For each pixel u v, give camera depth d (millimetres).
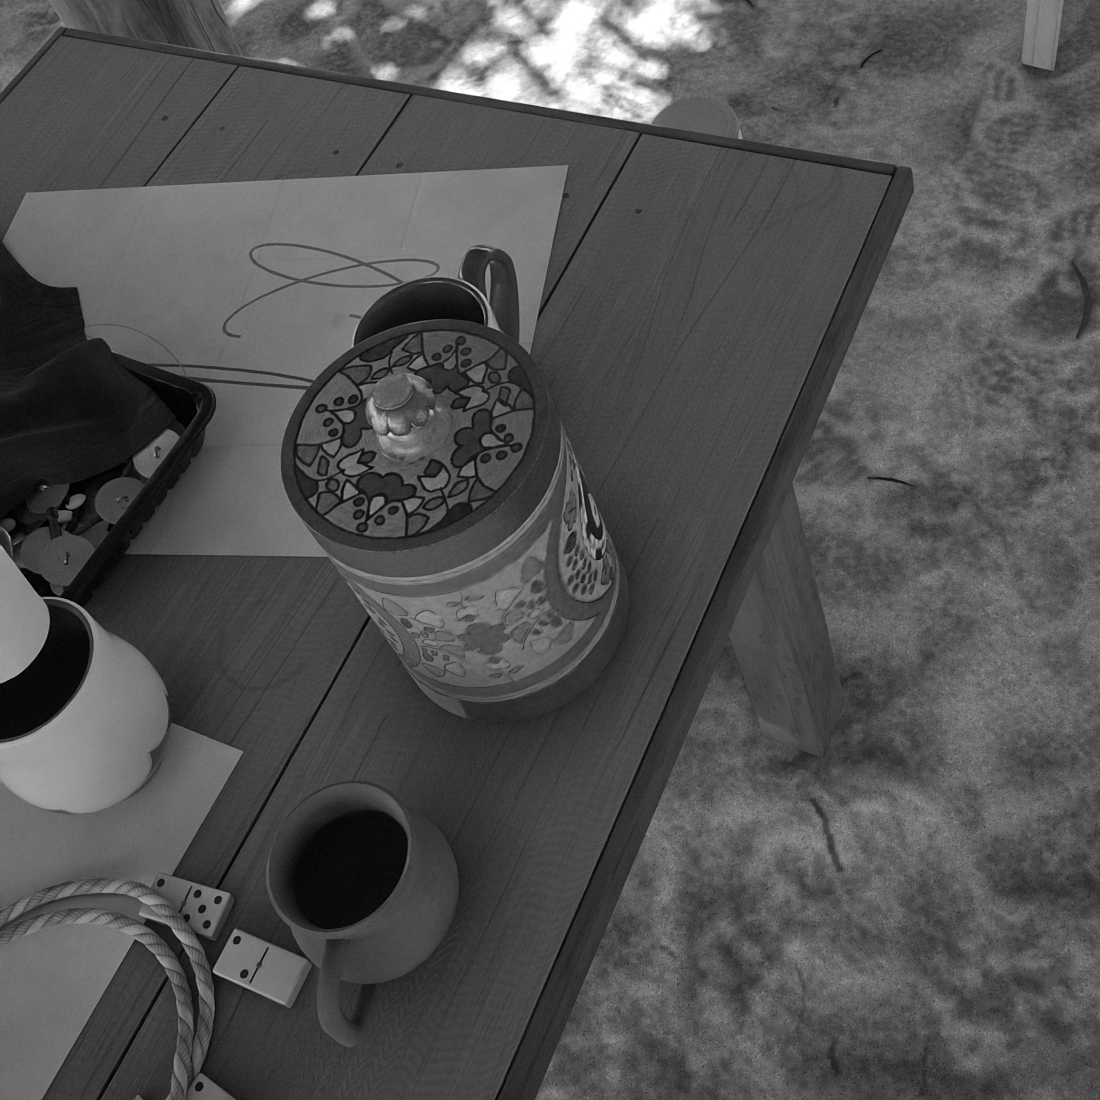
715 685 1676
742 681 1674
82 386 1080
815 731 1547
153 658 960
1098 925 1442
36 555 1002
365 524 751
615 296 1071
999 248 1982
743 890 1530
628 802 837
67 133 1318
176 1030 810
